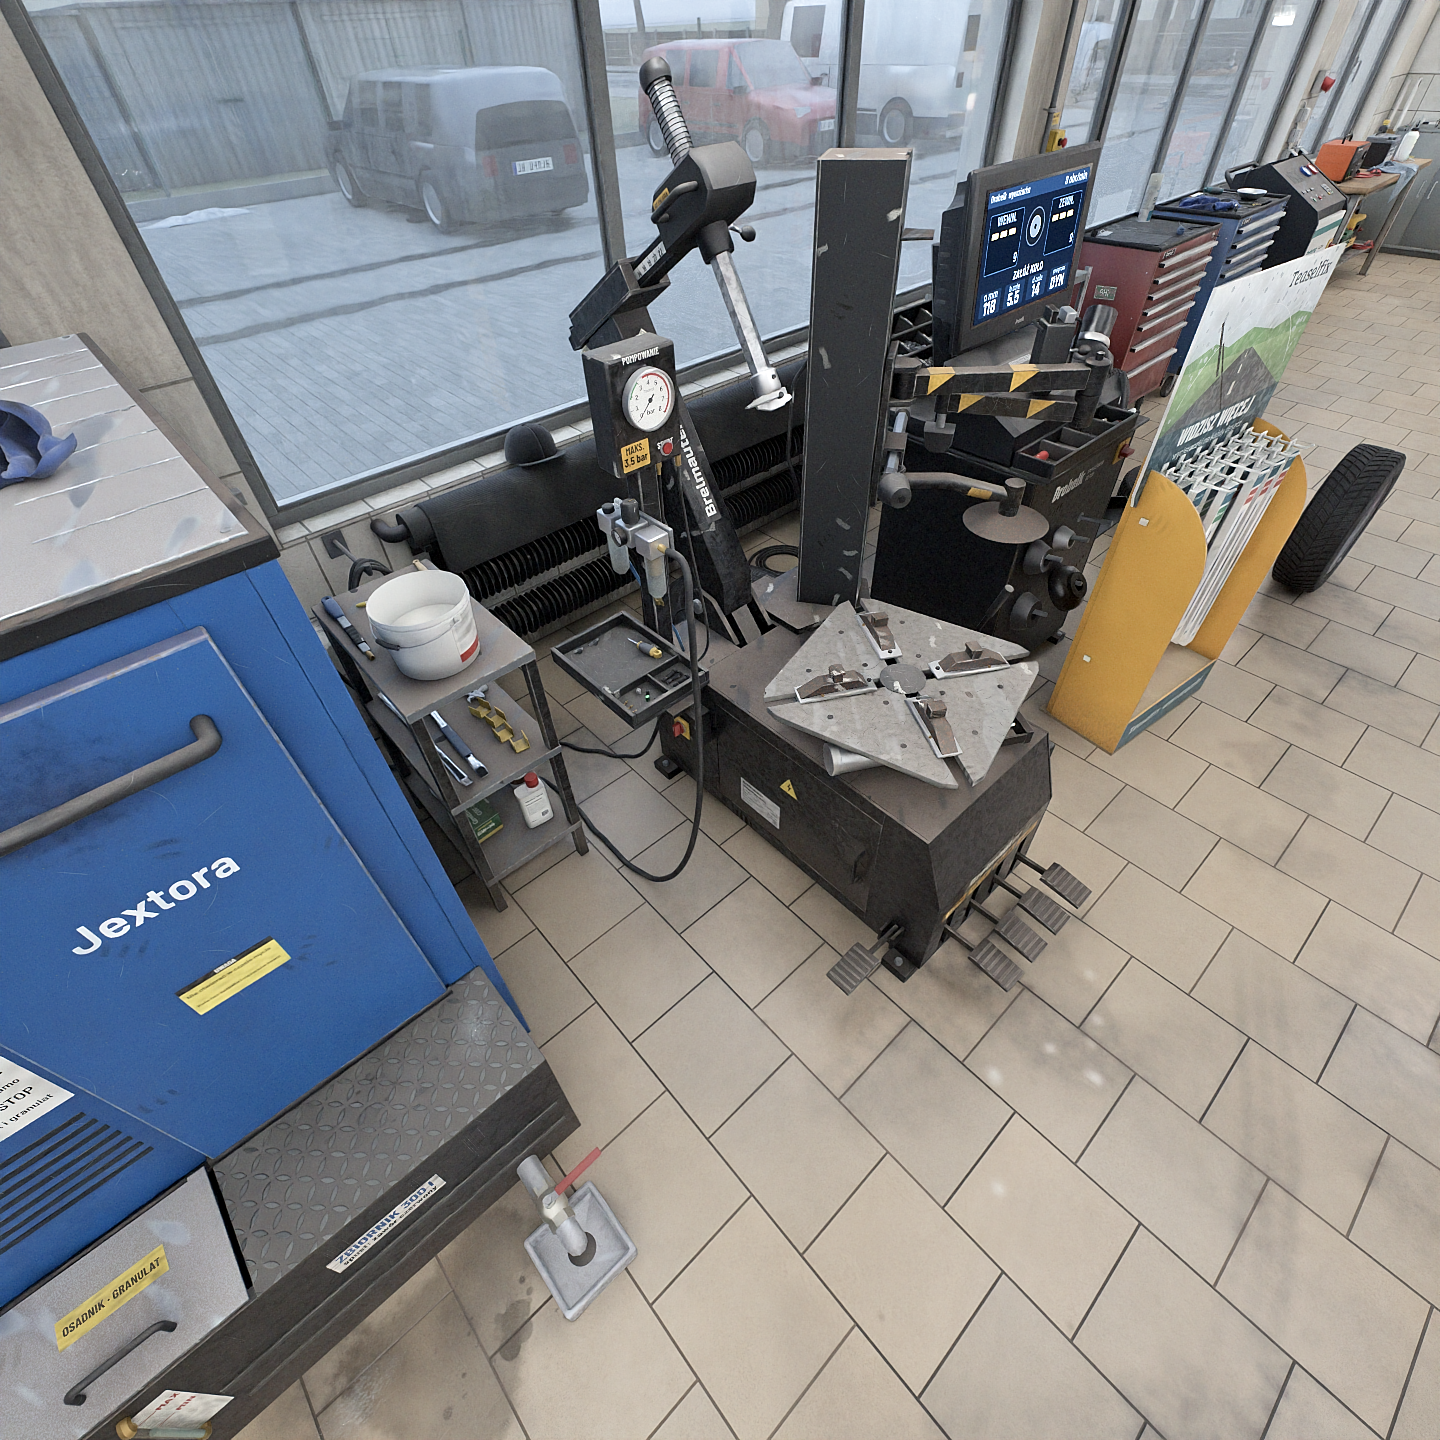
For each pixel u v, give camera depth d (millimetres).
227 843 943
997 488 1946
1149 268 3479
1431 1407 1307
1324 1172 1570
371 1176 1232
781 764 1902
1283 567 2915
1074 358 2265
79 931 870
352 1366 1396
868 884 1873
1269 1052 1749
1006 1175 1586
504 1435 1321
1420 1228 1494
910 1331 1405
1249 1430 1293
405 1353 1408
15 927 820
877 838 1732
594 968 1963
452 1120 1290
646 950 1995
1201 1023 1804
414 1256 1409
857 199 1480
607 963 1972
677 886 2138
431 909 1325
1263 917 2003
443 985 1404
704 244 1500
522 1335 1421
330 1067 1302
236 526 824
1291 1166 1580
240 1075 1165
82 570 767
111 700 769
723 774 2199
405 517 2241
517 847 2062
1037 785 1850
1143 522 2002
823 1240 1513
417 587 1651
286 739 965
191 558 785
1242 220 3869
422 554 2470
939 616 2541
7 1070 937
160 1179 1214
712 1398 1347
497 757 1875
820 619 2141
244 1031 1124
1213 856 2149
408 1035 1402
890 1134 1651
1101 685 2352
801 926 2031
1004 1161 1605
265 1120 1258
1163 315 3783
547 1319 1437
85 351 1306
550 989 1924
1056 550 2337
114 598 750
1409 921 1980
